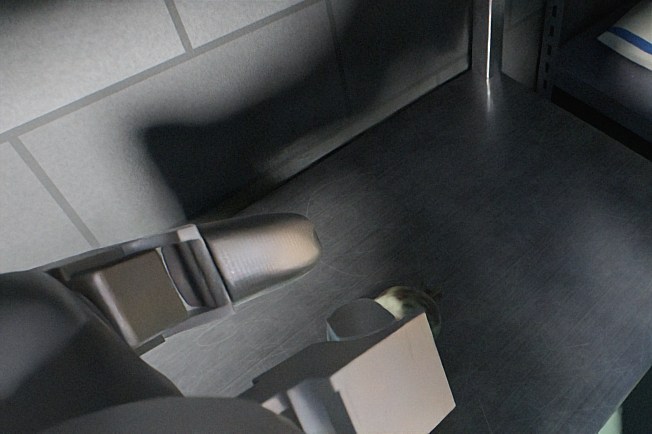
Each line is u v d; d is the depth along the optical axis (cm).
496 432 70.5
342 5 81.4
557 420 72.4
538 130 99.3
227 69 73.3
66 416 7.8
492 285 81.5
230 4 69.0
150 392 8.6
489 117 99.2
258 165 85.4
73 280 13.5
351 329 14.0
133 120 67.7
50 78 58.9
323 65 84.6
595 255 86.9
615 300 83.2
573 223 89.6
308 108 86.8
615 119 126.6
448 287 80.2
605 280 84.8
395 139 93.3
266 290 17.8
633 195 94.6
